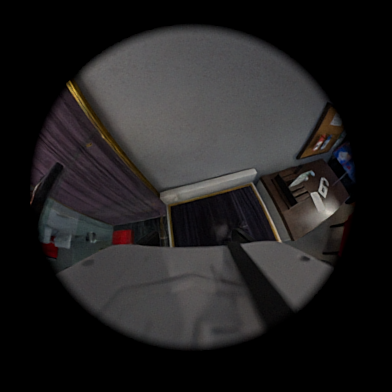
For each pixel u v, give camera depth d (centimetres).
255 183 63.2
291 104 21.2
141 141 26.6
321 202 37.3
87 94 12.0
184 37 8.7
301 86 15.3
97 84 11.5
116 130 21.8
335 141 34.4
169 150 31.5
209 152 35.3
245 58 12.3
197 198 51.3
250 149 37.1
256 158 42.3
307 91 16.0
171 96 18.8
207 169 42.9
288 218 39.5
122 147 26.4
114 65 9.9
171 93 18.2
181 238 42.4
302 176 34.8
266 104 22.1
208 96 20.0
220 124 27.0
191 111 22.7
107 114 17.7
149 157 32.0
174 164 37.0
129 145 26.5
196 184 46.9
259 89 18.5
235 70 14.9
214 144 32.8
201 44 10.1
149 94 17.3
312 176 46.8
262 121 27.0
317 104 18.8
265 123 27.7
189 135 28.5
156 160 33.7
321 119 23.0
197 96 19.8
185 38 8.9
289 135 32.5
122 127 21.7
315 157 50.6
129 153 28.7
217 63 13.7
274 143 35.8
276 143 35.9
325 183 41.7
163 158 33.6
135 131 23.7
